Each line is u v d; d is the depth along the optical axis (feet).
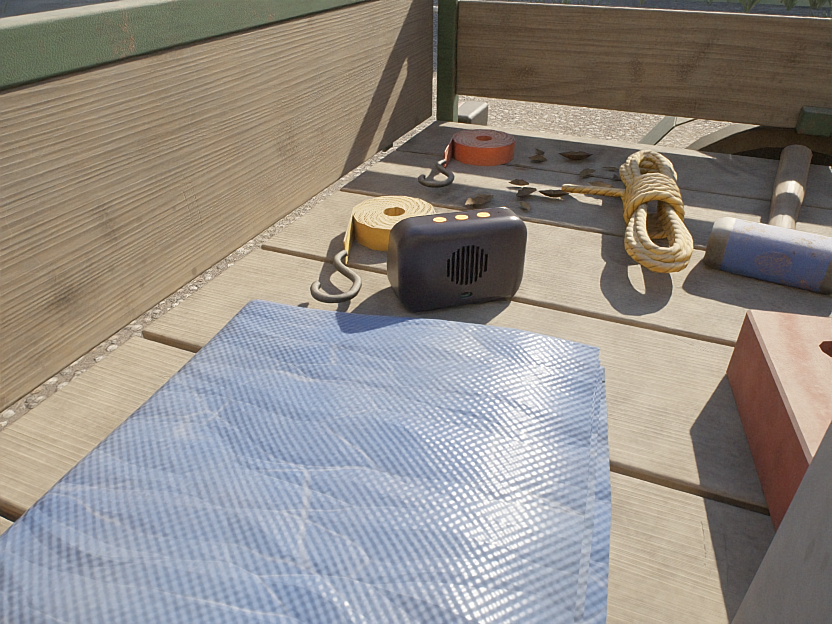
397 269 1.660
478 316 1.717
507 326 1.675
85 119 1.396
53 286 1.410
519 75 3.125
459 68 3.224
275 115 2.056
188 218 1.775
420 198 2.433
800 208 2.349
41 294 1.386
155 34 1.519
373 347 1.466
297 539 1.003
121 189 1.532
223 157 1.860
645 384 1.467
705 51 2.756
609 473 1.211
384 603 0.913
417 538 1.003
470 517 1.038
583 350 1.447
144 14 1.476
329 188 6.243
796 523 0.704
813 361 1.234
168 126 1.631
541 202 2.397
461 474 1.117
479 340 1.464
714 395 1.432
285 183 2.195
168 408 1.315
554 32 2.959
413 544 0.994
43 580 0.946
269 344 1.508
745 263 1.862
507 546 0.996
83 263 1.474
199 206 1.808
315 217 2.281
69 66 1.325
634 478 1.223
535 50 3.034
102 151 1.457
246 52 1.855
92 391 1.448
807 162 2.531
